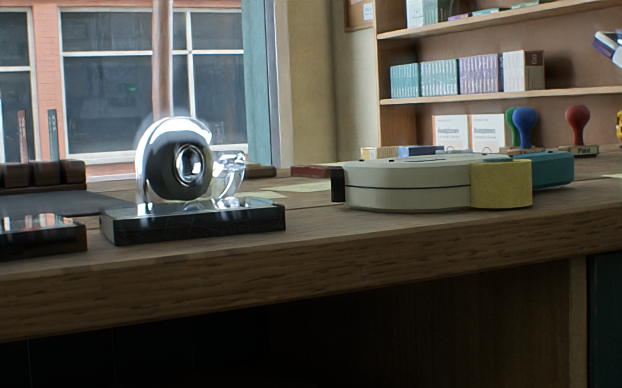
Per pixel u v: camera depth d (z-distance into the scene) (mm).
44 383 1018
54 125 963
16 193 923
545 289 655
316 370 1022
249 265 491
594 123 2216
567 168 726
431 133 2878
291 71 3384
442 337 784
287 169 1162
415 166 610
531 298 670
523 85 2281
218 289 483
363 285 526
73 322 447
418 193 611
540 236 588
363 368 920
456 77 2550
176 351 1091
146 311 465
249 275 491
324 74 3450
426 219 578
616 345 653
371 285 528
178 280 472
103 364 1049
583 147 1142
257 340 1142
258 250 493
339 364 968
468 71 2490
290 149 3292
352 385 945
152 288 466
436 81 2635
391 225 556
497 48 2540
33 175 939
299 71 3400
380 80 2885
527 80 2282
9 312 432
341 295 951
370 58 3206
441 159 635
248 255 490
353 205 652
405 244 538
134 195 865
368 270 527
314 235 527
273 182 953
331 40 3456
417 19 2766
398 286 845
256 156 3474
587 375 648
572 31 2259
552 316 650
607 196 666
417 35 2781
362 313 913
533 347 672
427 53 2861
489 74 2407
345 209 659
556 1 2109
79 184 954
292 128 3291
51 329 442
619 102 2134
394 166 616
